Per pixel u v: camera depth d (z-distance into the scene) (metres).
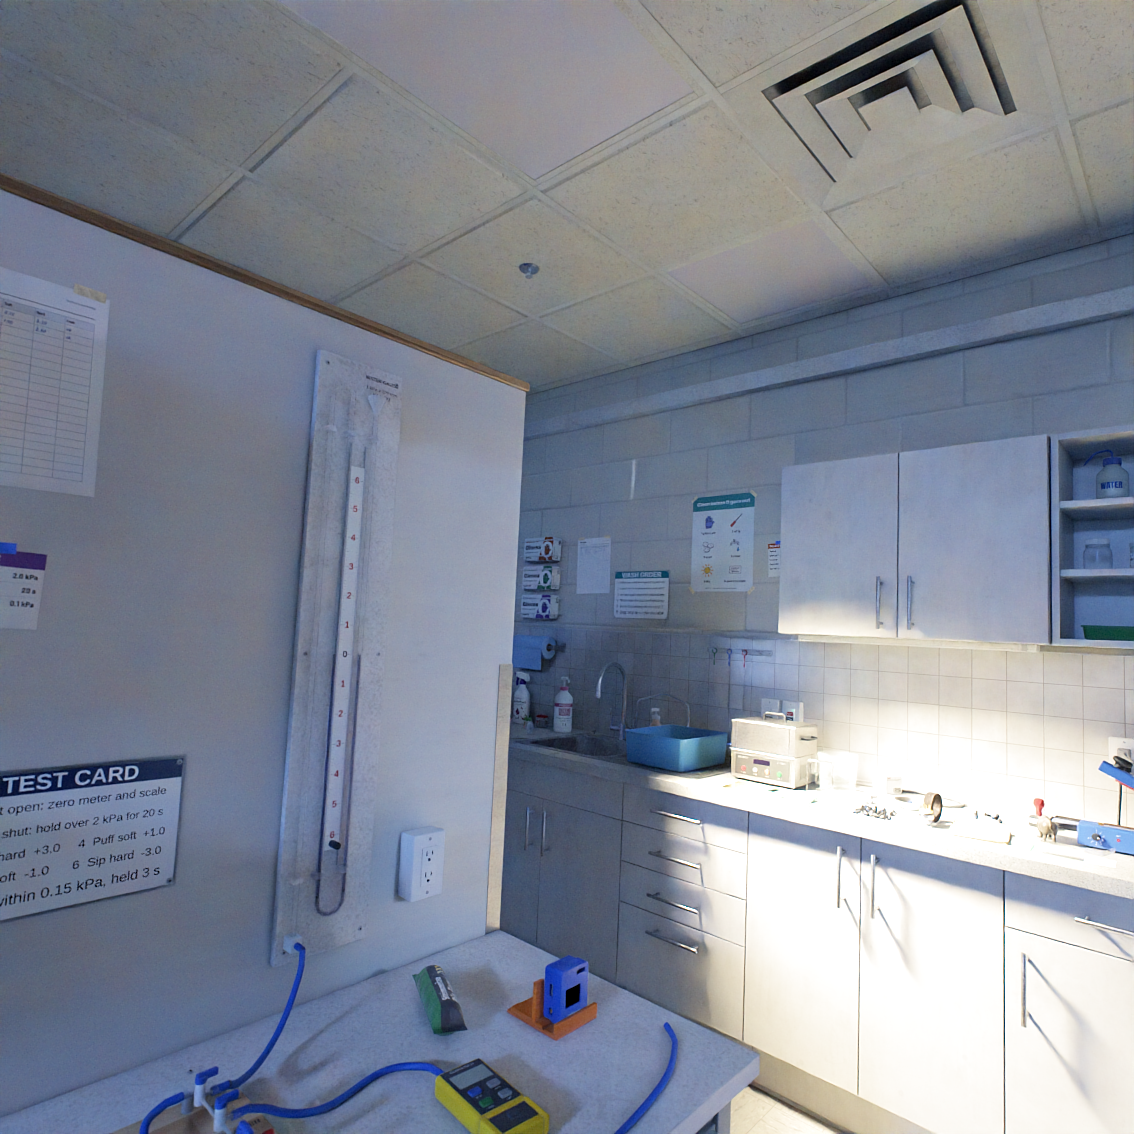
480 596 1.485
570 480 3.705
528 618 3.755
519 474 1.575
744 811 2.257
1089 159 1.862
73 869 0.945
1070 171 1.922
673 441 3.282
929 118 1.754
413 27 1.558
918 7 1.463
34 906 0.913
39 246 0.935
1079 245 2.257
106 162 2.067
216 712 1.089
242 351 1.129
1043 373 2.311
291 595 1.181
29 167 2.108
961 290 2.503
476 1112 0.893
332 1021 1.130
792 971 2.108
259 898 1.131
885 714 2.538
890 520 2.285
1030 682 2.252
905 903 1.918
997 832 1.907
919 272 2.467
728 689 2.968
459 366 1.456
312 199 2.203
